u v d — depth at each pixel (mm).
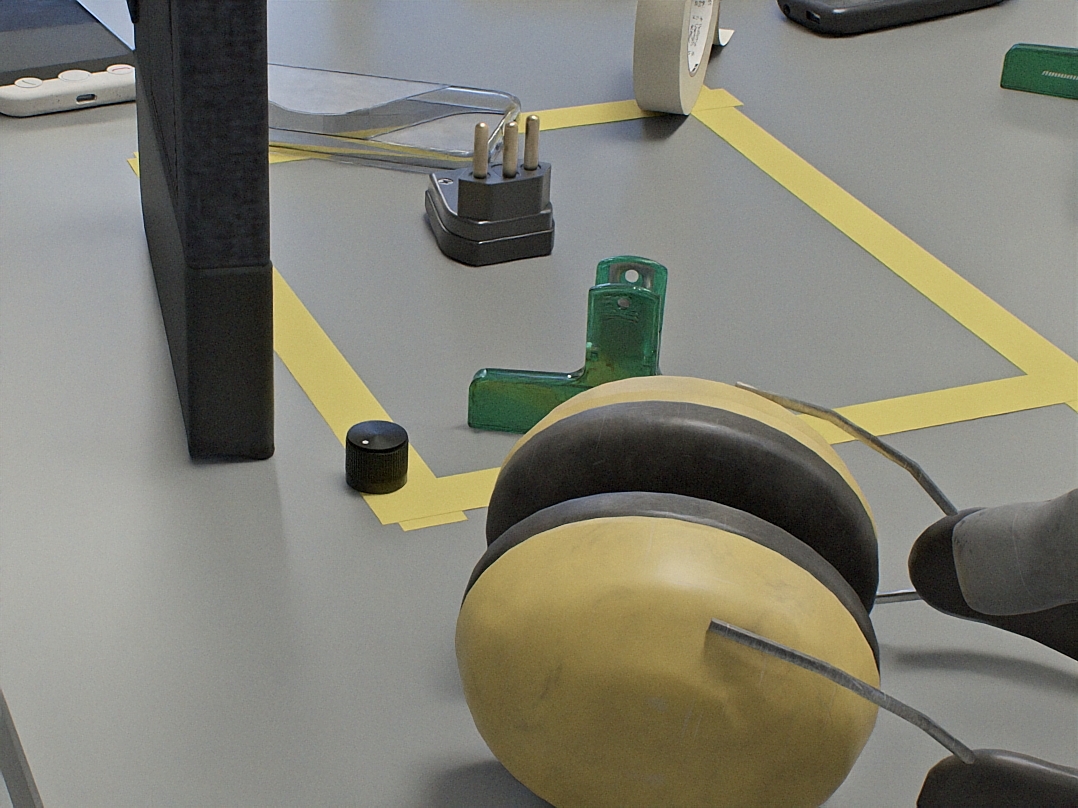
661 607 506
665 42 914
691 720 509
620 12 1081
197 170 657
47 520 674
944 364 771
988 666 617
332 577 650
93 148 925
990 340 786
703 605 506
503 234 832
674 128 954
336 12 1076
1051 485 702
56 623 628
